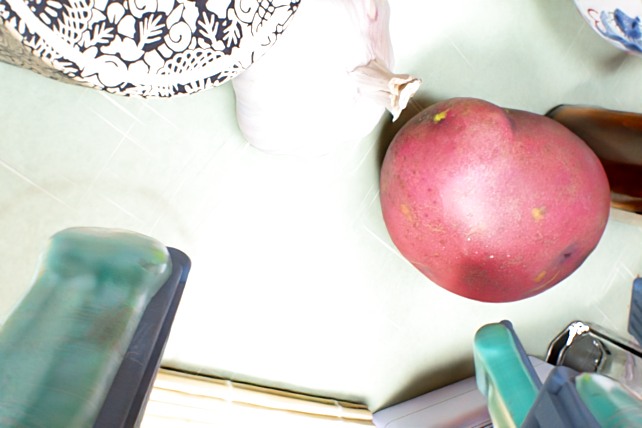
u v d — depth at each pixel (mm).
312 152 246
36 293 64
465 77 317
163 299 69
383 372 328
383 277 316
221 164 265
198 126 257
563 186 259
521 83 336
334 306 306
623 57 370
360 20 230
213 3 164
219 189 266
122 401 55
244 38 170
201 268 269
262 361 292
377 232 310
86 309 62
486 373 233
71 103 233
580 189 262
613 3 280
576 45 350
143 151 248
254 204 275
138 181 250
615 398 78
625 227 400
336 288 304
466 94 320
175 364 272
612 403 77
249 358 289
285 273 289
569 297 387
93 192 242
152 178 252
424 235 267
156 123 249
